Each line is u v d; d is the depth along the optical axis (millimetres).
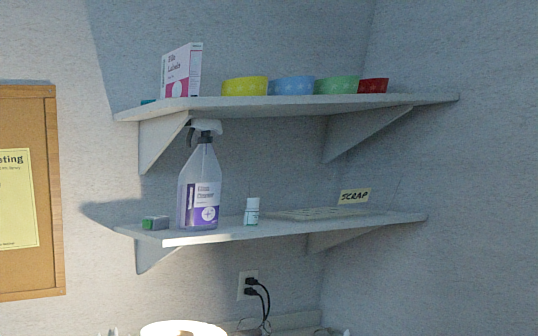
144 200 1285
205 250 1402
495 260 1100
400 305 1336
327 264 1552
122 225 1279
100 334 1400
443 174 1178
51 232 1227
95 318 1375
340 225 1151
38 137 1132
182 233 1095
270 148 1342
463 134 1124
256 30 1209
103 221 1272
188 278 1420
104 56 1123
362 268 1431
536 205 1012
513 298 1079
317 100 1011
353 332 1498
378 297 1396
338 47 1291
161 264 1374
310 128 1356
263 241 1451
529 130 1003
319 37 1265
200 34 1171
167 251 1161
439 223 1204
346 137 1315
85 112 1155
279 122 1320
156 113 1031
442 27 1132
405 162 1263
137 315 1414
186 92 1037
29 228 1205
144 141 1192
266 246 1461
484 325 1144
